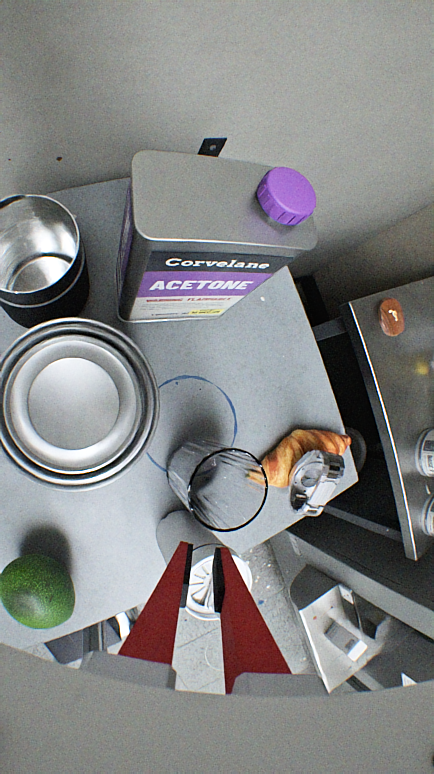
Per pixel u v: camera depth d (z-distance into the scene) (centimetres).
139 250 17.4
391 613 62.9
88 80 18.6
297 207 16.7
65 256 29.4
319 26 17.6
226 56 20.1
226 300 28.5
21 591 19.8
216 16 15.6
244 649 5.3
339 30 18.1
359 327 57.5
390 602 62.4
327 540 91.2
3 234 22.0
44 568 22.2
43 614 20.2
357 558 77.3
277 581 132.8
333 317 137.3
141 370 19.7
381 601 65.7
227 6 14.8
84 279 24.8
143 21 14.7
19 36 12.2
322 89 26.5
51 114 20.5
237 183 17.5
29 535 27.1
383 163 47.6
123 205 32.6
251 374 35.9
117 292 29.8
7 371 17.4
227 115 28.2
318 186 51.9
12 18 10.6
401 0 13.7
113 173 32.1
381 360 58.8
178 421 32.8
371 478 117.2
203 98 24.8
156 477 31.6
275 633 130.6
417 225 85.6
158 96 22.9
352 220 77.4
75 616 27.5
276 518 35.6
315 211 64.1
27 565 21.7
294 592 87.3
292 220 17.3
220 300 28.3
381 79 25.3
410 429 60.4
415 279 94.2
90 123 23.4
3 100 16.8
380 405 58.5
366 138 38.3
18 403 17.6
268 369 36.6
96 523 29.3
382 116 33.0
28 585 20.2
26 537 26.9
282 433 36.6
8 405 17.2
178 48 18.1
